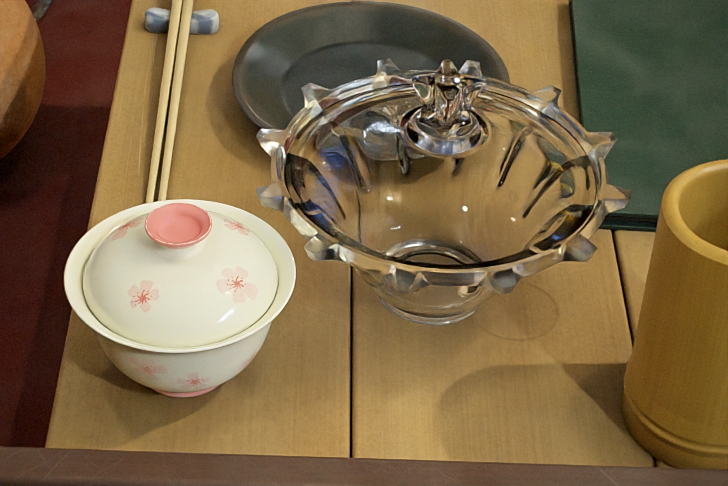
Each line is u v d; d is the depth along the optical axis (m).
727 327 0.689
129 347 0.722
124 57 0.985
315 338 0.806
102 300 0.726
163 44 0.998
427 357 0.799
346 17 0.996
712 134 0.928
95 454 0.546
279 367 0.790
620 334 0.817
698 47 0.996
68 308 1.196
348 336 0.809
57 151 1.338
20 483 0.537
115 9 1.503
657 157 0.909
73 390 0.773
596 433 0.765
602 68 0.974
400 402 0.775
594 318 0.825
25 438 1.097
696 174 0.712
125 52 0.989
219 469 0.543
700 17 1.022
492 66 0.957
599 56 0.984
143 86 0.963
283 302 0.735
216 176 0.901
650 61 0.982
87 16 1.493
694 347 0.703
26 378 1.140
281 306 0.733
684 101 0.951
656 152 0.913
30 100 1.250
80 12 1.497
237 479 0.540
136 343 0.714
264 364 0.791
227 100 0.956
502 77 0.946
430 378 0.788
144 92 0.959
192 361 0.725
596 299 0.836
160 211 0.737
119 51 1.451
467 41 0.978
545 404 0.778
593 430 0.766
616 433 0.765
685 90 0.960
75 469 0.540
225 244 0.740
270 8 1.033
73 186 1.304
